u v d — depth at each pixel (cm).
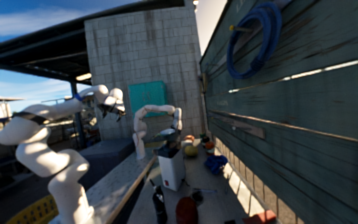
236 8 37.0
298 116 21.7
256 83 33.7
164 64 177.0
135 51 174.1
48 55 204.8
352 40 13.0
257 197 35.9
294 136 23.1
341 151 15.5
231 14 40.8
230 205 34.8
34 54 203.1
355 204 14.2
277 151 28.4
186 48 177.3
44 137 40.5
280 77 24.9
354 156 14.1
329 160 17.1
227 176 48.5
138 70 175.7
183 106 181.2
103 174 114.2
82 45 203.6
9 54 169.4
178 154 48.5
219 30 54.0
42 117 35.8
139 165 85.2
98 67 172.6
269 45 22.1
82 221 41.3
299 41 19.4
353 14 12.5
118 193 56.7
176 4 187.1
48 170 36.9
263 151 34.1
